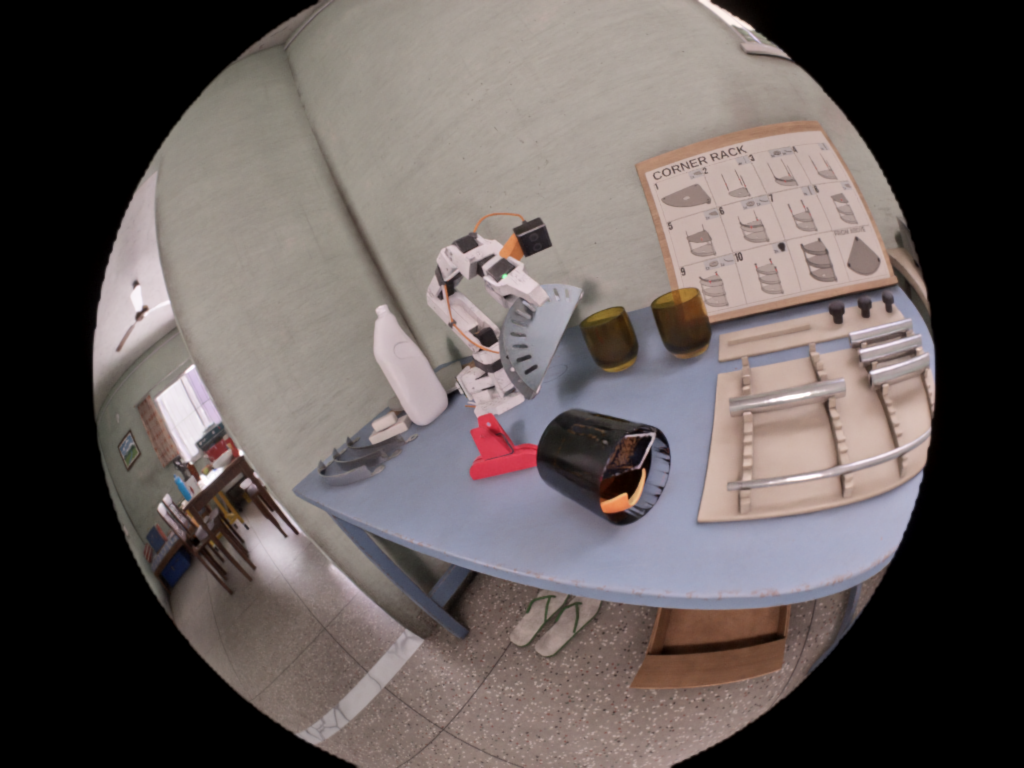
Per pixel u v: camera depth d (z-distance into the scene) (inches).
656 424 15.01
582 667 28.68
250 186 31.27
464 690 30.15
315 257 38.91
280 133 33.84
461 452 21.56
